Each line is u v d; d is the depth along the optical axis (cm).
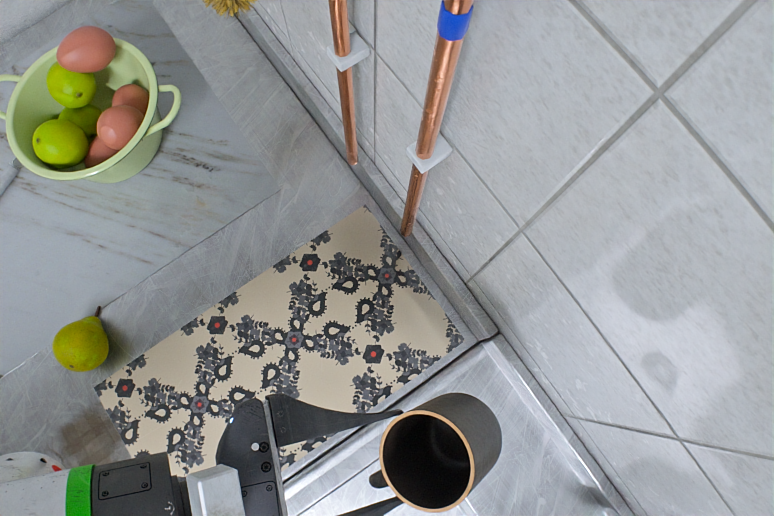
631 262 27.6
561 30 21.5
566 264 34.9
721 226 20.0
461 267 59.0
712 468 32.5
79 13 78.5
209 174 71.4
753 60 14.6
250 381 64.5
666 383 31.8
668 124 19.4
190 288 67.7
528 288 44.1
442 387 64.7
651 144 20.9
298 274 67.8
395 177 60.7
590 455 56.9
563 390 52.3
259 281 67.5
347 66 42.7
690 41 16.2
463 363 65.2
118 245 68.9
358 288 67.3
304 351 65.4
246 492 35.0
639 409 37.9
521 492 61.6
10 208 70.3
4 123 73.6
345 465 62.4
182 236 69.2
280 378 64.6
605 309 33.6
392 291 67.2
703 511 37.8
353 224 69.4
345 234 69.1
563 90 24.0
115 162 60.4
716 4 14.6
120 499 29.6
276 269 67.9
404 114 45.2
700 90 17.1
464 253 54.7
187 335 65.8
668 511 44.9
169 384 64.3
